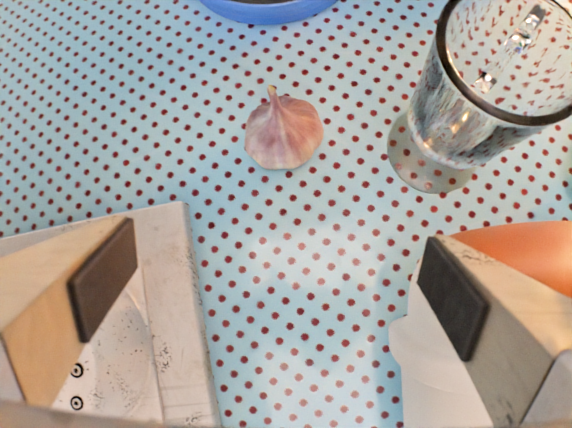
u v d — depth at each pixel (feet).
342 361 0.869
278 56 1.009
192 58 1.029
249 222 0.939
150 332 0.851
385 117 0.958
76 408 0.600
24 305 0.179
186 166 0.976
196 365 0.839
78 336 0.235
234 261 0.926
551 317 0.206
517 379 0.195
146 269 0.884
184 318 0.858
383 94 0.969
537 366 0.180
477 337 0.241
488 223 0.895
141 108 1.015
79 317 0.229
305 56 1.003
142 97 1.020
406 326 0.705
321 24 1.017
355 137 0.955
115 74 1.041
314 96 0.982
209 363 0.874
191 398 0.827
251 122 0.862
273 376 0.874
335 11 1.021
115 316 0.736
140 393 0.806
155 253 0.889
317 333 0.884
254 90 0.997
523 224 0.617
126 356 0.724
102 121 1.018
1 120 1.051
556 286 0.485
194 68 1.022
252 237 0.932
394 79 0.974
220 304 0.911
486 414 0.472
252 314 0.902
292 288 0.905
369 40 0.998
